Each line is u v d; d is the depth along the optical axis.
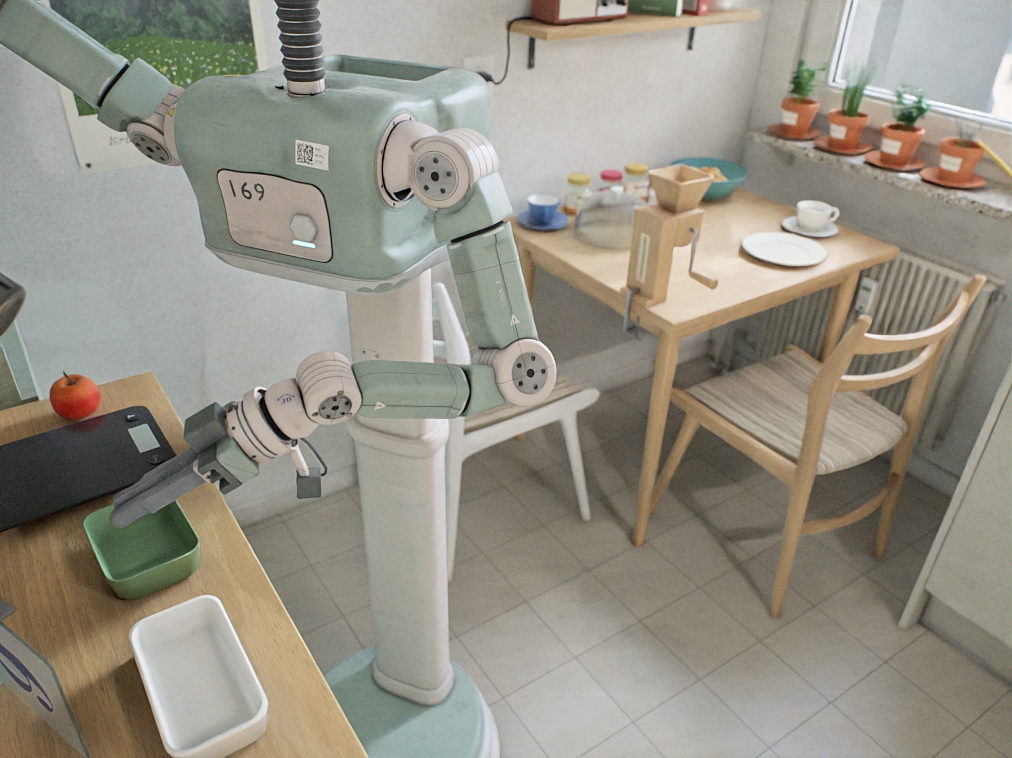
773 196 2.604
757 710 1.748
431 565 1.349
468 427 1.884
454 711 1.527
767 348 2.642
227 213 0.878
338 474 2.306
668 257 1.714
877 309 2.271
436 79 0.910
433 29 1.854
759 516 2.280
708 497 2.346
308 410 0.723
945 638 1.923
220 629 0.780
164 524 0.915
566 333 2.583
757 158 2.614
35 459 0.986
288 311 1.985
